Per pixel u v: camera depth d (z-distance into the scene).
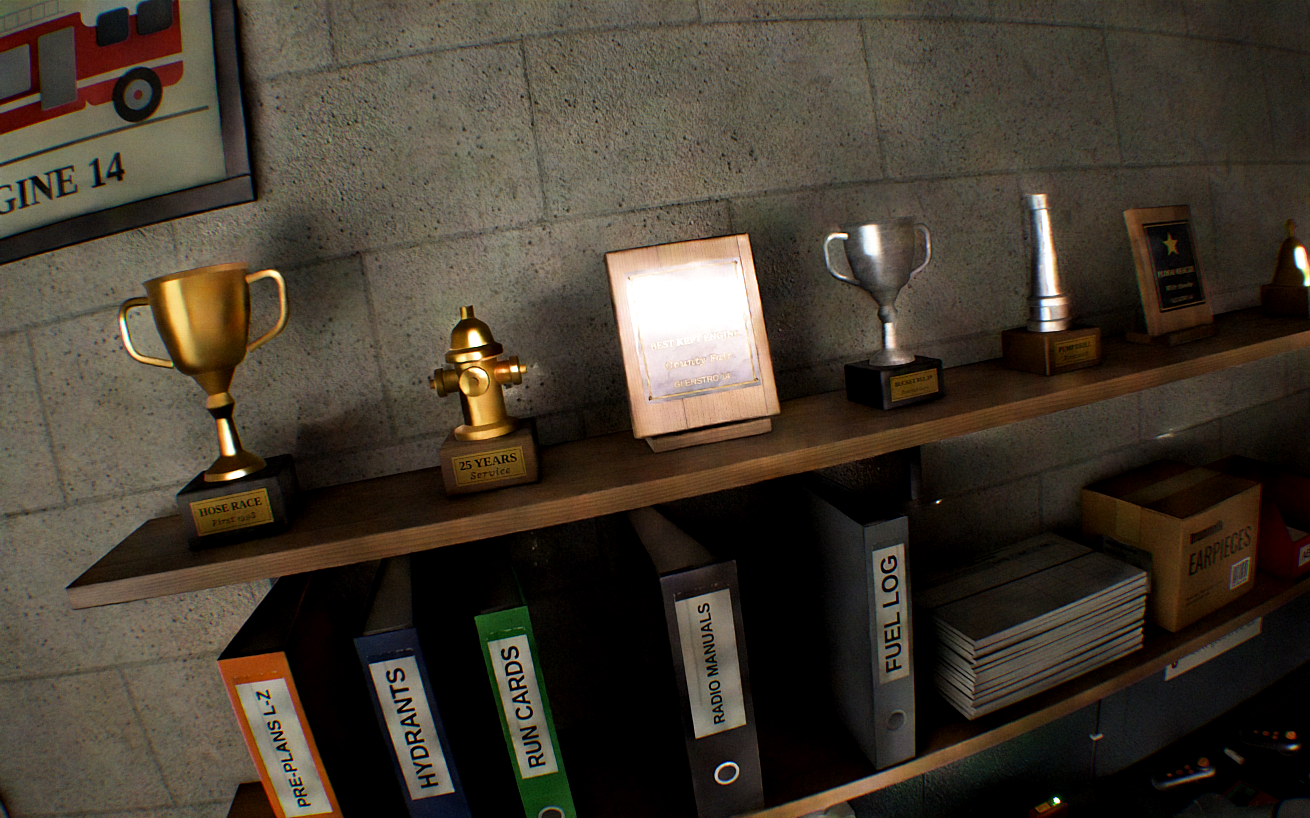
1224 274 1.184
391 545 0.702
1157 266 0.990
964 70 1.016
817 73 0.971
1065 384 0.866
